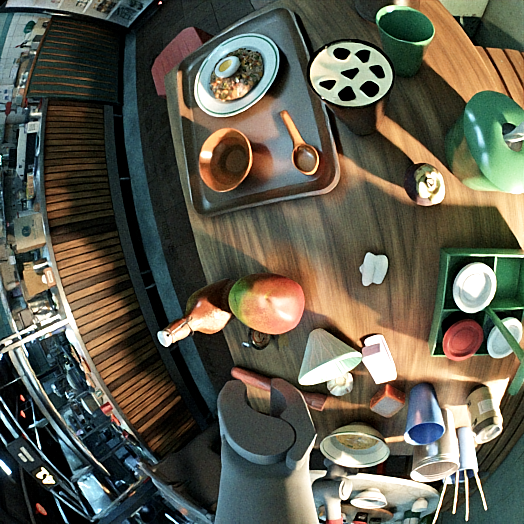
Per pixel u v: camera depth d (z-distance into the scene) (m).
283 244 0.398
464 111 0.133
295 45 0.268
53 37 0.592
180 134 0.441
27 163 0.985
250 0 0.784
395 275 0.319
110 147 1.498
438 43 0.156
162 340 0.322
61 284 1.110
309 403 0.428
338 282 0.369
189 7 0.961
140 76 1.402
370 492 0.442
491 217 0.215
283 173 0.359
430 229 0.274
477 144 0.134
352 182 0.314
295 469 0.102
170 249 1.687
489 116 0.110
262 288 0.318
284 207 0.378
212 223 0.461
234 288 0.330
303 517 0.066
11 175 1.788
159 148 1.481
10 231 1.882
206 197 0.447
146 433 1.415
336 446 0.427
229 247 0.456
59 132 1.040
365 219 0.321
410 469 1.166
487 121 0.114
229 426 0.135
